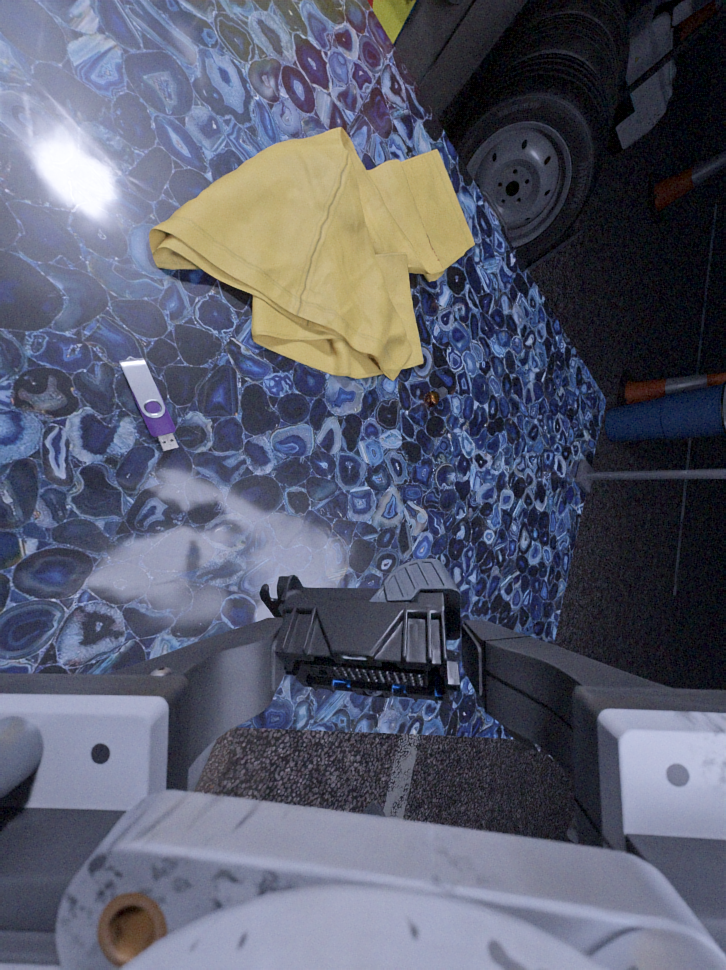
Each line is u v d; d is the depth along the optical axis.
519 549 0.590
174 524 0.276
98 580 0.247
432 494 0.457
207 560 0.291
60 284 0.233
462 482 0.495
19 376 0.222
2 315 0.218
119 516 0.254
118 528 0.254
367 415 0.390
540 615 0.637
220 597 0.297
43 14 0.228
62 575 0.236
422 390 0.443
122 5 0.253
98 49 0.245
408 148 0.422
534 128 1.168
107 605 0.251
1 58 0.217
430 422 0.453
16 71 0.221
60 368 0.234
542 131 1.167
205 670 0.082
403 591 0.102
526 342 0.594
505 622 0.567
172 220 0.258
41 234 0.228
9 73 0.219
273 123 0.320
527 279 0.592
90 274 0.243
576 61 1.063
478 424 0.515
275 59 0.321
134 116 0.257
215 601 0.295
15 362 0.221
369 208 0.375
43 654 0.231
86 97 0.241
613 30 1.181
